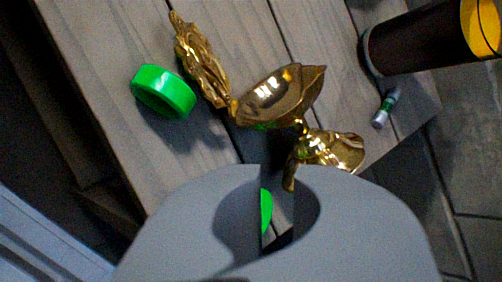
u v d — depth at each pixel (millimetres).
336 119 431
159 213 104
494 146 496
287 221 393
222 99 332
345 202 108
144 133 328
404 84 487
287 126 306
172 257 85
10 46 790
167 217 101
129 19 326
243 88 376
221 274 81
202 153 352
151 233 95
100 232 1063
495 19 368
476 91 483
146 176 327
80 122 848
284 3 404
